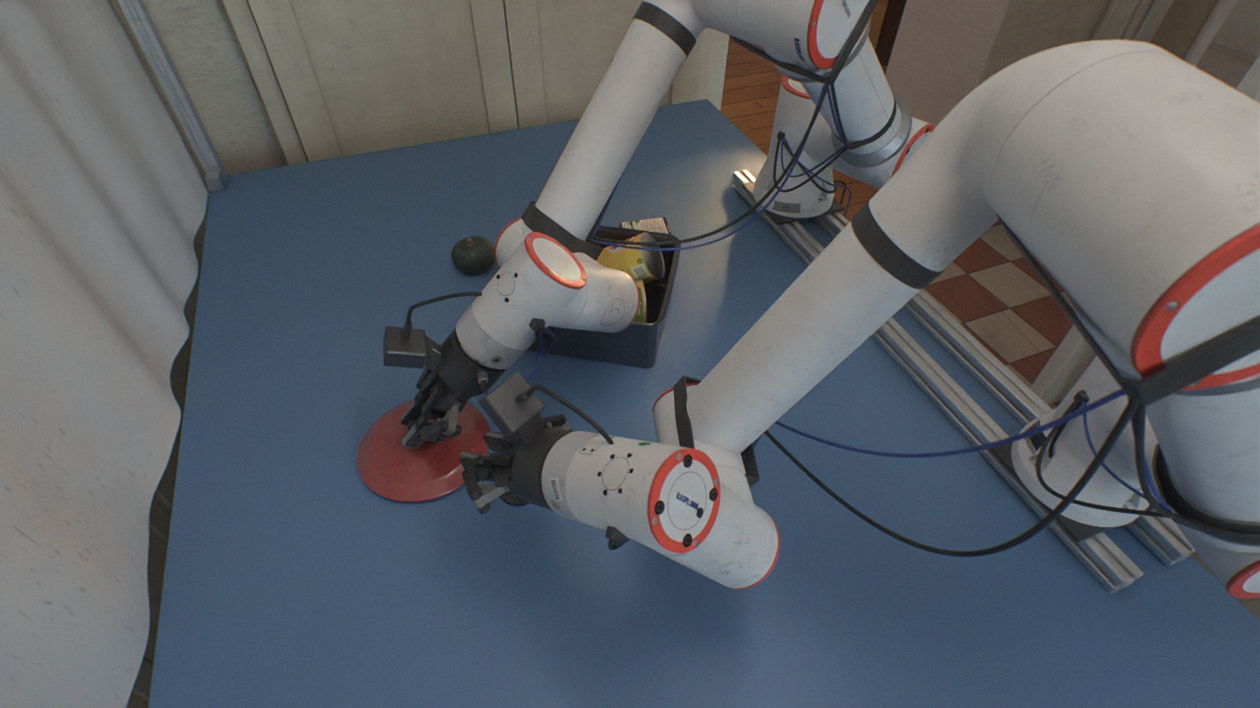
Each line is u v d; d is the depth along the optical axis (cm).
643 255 97.0
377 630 67.7
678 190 129.2
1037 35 216.1
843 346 52.0
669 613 69.5
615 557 73.9
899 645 67.6
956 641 68.0
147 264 91.3
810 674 65.4
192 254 108.7
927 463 83.8
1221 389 34.8
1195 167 28.4
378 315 101.8
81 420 67.8
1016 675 65.7
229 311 101.8
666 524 47.4
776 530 59.2
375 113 142.5
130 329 83.9
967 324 215.2
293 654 65.9
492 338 68.6
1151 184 29.5
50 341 64.5
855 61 74.9
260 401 89.1
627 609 69.7
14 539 52.2
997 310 220.4
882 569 73.5
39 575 53.9
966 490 81.1
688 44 75.2
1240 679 65.8
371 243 115.0
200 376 92.1
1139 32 216.0
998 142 38.0
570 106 158.9
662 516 47.1
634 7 148.6
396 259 111.9
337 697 63.1
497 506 78.3
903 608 70.3
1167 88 31.7
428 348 71.2
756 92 339.1
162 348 91.7
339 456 83.0
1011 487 81.5
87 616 58.6
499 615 69.0
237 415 87.3
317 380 92.0
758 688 64.4
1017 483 80.5
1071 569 73.9
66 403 65.9
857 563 73.9
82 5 92.0
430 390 78.2
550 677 64.8
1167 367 30.8
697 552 52.5
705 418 59.5
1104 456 35.3
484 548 74.4
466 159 136.2
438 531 75.8
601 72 156.0
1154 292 28.5
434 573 72.2
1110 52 34.8
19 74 72.2
